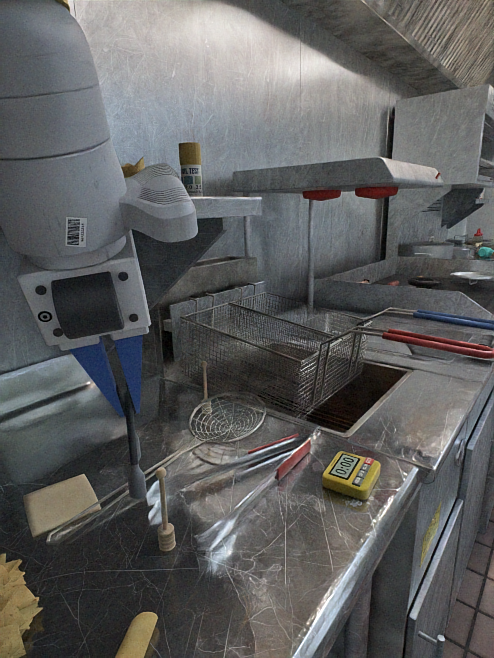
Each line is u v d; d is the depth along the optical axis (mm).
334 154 1824
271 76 1399
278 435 742
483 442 1164
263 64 1358
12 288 848
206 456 685
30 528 532
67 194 212
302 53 1516
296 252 1699
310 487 602
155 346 1002
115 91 961
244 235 1280
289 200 1600
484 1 1969
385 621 766
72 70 191
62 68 187
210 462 668
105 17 915
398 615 744
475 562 1550
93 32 899
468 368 1018
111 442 734
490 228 4069
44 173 204
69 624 411
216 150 1248
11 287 846
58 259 237
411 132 2159
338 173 1028
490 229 4071
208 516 551
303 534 516
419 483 629
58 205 212
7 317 849
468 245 3190
